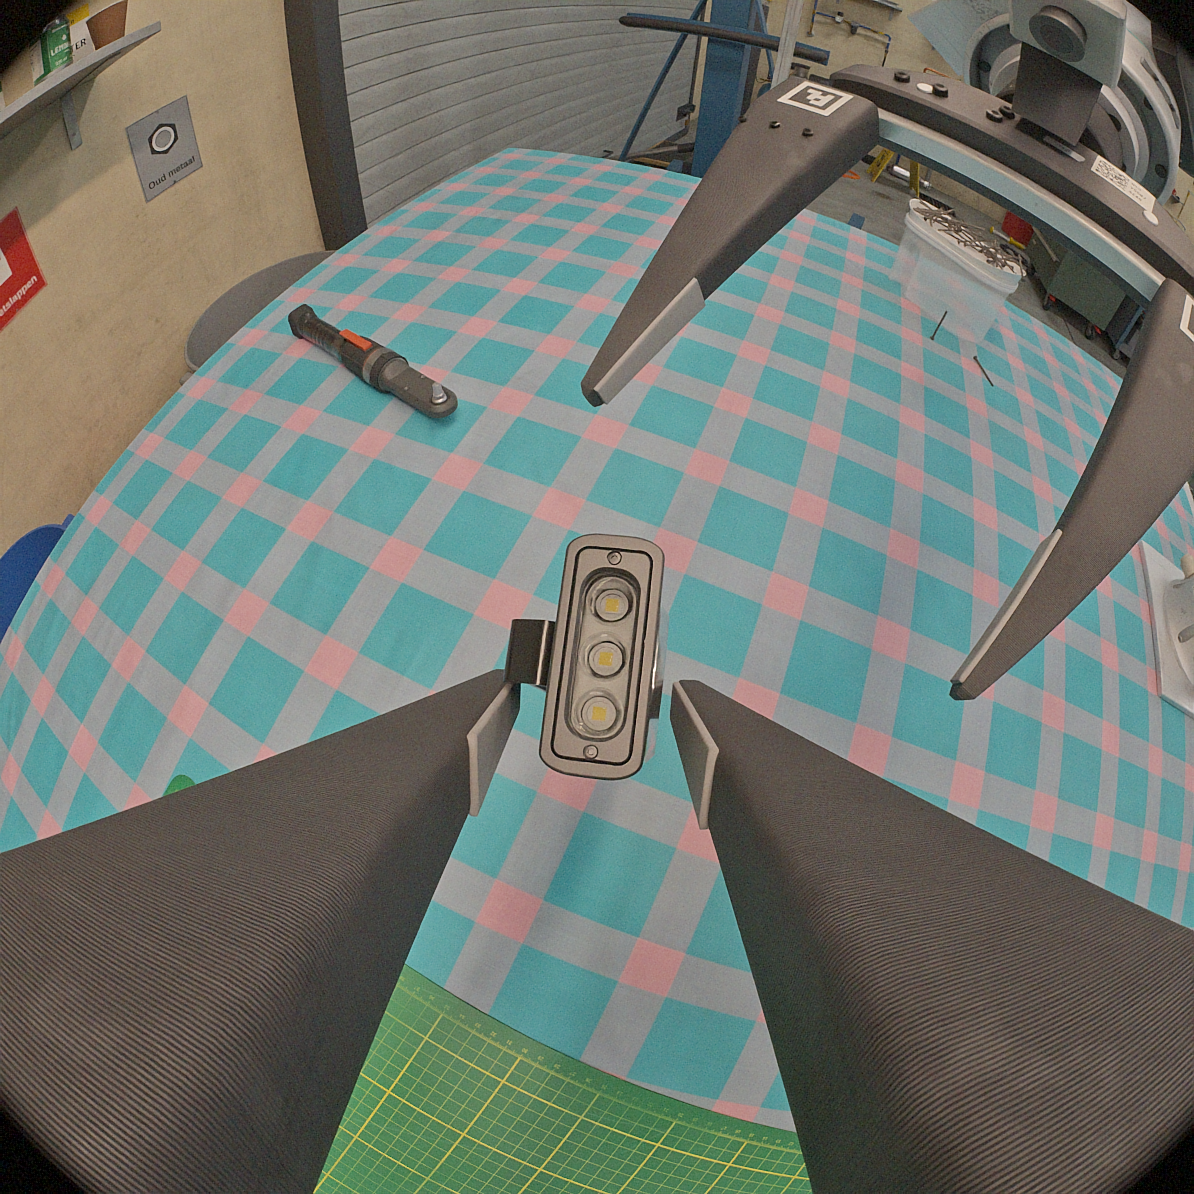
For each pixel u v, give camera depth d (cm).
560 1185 19.4
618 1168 20.3
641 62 191.0
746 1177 19.7
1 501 57.0
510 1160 20.2
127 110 41.7
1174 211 302.4
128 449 43.7
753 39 66.3
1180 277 7.4
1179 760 33.4
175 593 36.5
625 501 42.6
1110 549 8.2
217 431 44.8
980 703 36.1
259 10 48.3
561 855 30.5
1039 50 6.3
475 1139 20.9
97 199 49.4
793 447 46.6
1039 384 58.3
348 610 37.0
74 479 74.5
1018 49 8.4
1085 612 40.8
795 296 59.4
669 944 28.2
